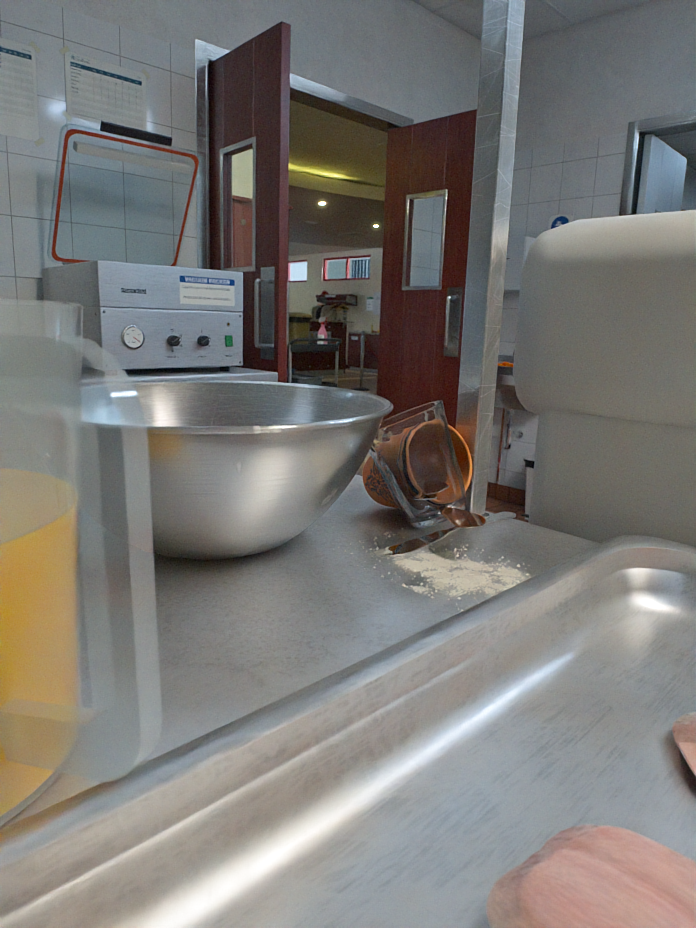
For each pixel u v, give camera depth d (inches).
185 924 6.82
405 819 8.55
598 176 127.03
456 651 10.80
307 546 19.14
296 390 23.26
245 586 16.10
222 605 14.97
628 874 6.77
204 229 98.54
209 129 96.55
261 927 6.88
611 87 122.38
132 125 87.71
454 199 116.83
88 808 6.56
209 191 98.83
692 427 19.74
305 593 15.81
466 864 7.83
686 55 111.65
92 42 81.81
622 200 124.01
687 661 12.96
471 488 22.07
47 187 81.73
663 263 19.33
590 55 124.39
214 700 11.19
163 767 7.25
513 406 139.94
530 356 23.36
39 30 77.17
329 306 584.33
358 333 554.77
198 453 13.79
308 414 22.87
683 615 14.96
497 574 17.38
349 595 15.78
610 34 120.87
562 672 12.43
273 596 15.57
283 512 15.89
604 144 125.15
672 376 19.60
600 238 20.94
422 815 8.63
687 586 15.19
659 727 10.72
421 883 7.53
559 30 128.21
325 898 7.29
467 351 21.38
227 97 91.70
